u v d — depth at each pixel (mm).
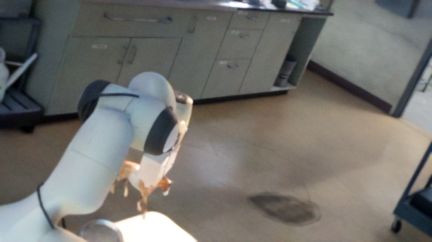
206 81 5118
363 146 5881
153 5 4180
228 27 4966
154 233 2102
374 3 7115
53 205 1234
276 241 3843
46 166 3692
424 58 6835
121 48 4192
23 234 1219
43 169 3652
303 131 5682
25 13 3828
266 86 5883
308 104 6420
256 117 5583
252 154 4853
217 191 4141
